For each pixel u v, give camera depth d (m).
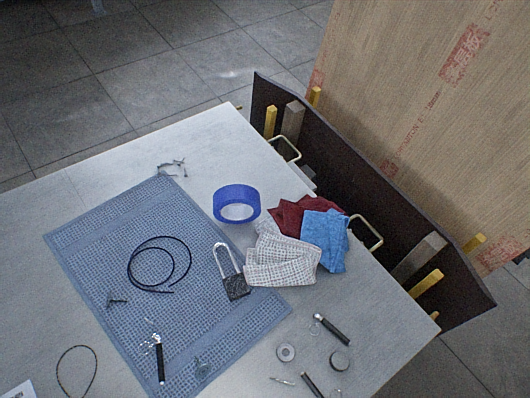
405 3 0.986
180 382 0.740
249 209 0.938
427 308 1.082
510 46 0.836
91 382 0.724
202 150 1.079
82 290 0.820
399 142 1.185
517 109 0.877
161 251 0.890
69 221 0.912
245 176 1.042
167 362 0.757
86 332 0.776
